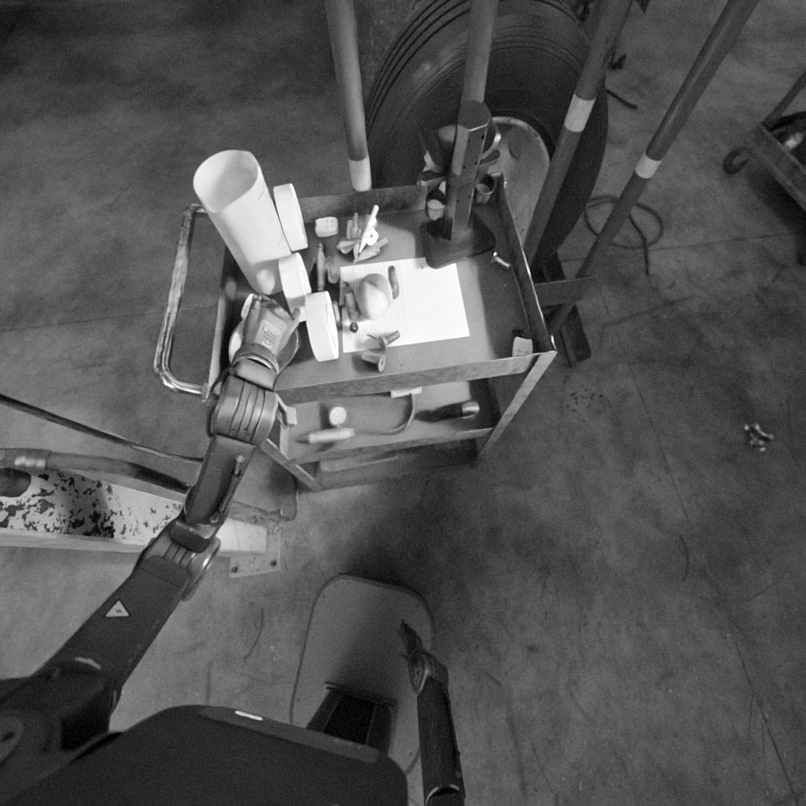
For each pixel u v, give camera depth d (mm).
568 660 1184
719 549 1313
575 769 1079
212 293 1766
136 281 1796
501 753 1093
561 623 1224
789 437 1476
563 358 1622
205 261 1845
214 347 613
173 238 1907
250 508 814
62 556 1308
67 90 2425
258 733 299
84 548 642
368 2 1625
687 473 1420
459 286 729
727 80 2455
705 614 1234
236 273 736
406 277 739
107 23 2764
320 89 2424
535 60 852
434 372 605
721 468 1428
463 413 963
